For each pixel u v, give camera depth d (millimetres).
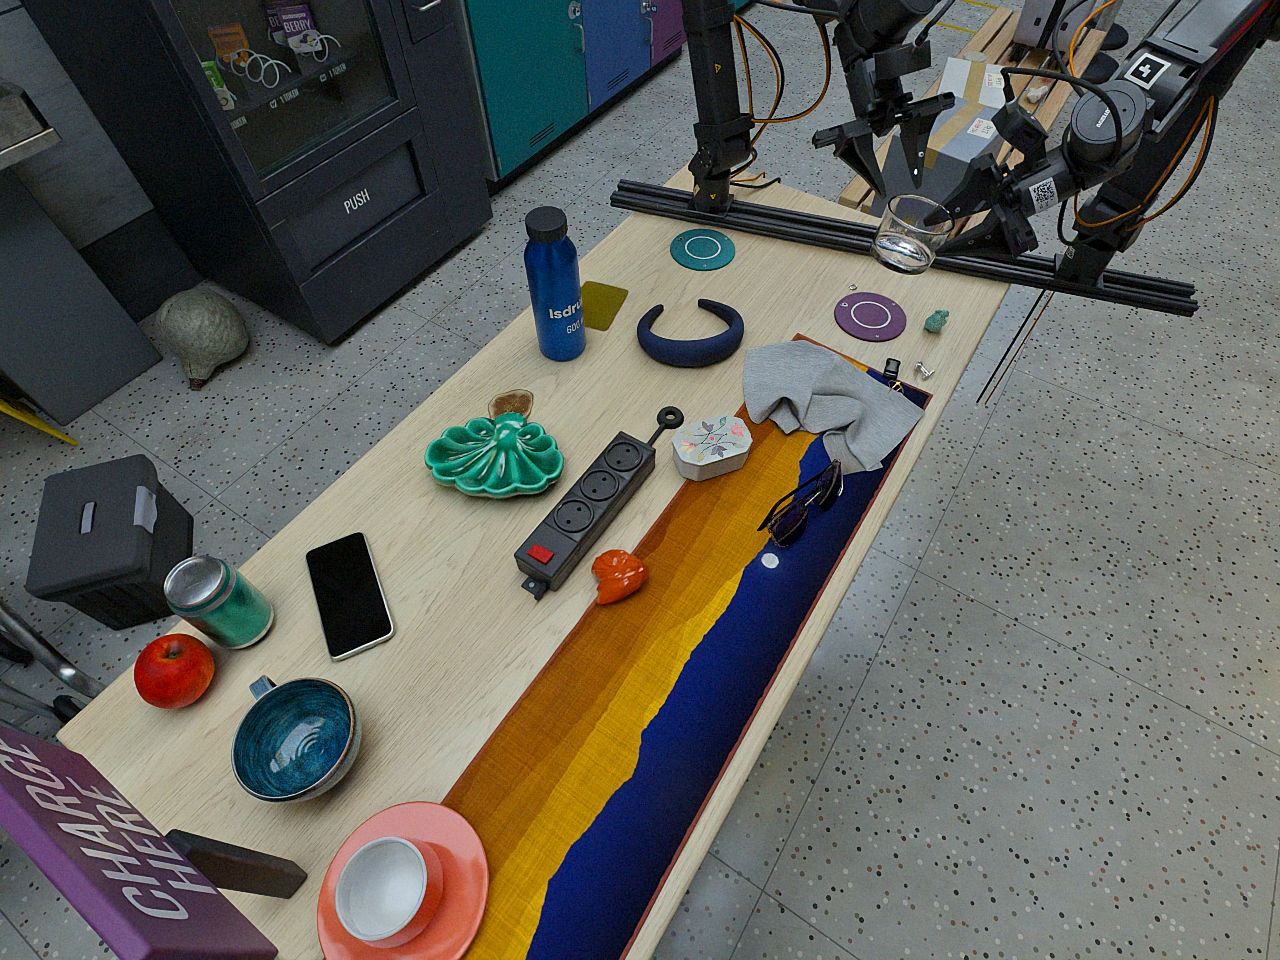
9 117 1598
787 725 1641
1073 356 2335
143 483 1705
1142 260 2624
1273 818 1525
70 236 2149
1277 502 1999
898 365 998
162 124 1836
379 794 676
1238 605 1815
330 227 2115
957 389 2250
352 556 817
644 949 605
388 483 887
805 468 898
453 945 590
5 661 1674
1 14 1797
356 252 2210
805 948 1390
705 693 730
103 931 328
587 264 1137
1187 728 1636
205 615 681
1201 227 2740
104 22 1633
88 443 2126
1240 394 2237
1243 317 2444
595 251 1156
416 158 2244
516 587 803
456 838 637
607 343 1032
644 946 606
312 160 1939
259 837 655
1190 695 1681
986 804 1542
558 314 934
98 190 2156
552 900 624
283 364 2317
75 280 2002
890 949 1389
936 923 1414
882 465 901
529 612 786
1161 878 1460
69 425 2167
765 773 1580
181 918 374
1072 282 1070
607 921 615
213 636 718
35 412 2190
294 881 617
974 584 1851
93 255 2226
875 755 1602
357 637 757
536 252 867
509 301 2495
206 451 2108
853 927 1411
